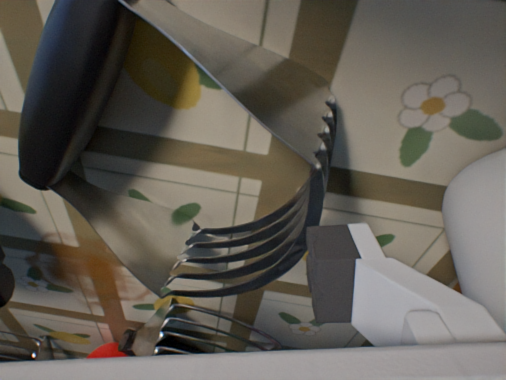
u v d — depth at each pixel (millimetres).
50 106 130
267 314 288
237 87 109
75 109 131
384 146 160
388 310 77
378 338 82
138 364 50
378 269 78
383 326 79
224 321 305
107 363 51
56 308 329
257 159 176
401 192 181
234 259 183
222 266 245
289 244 151
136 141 177
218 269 248
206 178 186
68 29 111
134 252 180
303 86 129
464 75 134
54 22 112
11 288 104
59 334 370
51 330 364
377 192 183
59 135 140
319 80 137
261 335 318
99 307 313
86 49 114
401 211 188
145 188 197
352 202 187
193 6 127
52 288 296
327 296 86
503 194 139
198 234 222
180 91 152
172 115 161
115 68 127
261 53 127
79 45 113
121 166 187
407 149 160
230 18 128
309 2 124
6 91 161
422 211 186
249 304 283
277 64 129
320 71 141
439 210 187
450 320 63
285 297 265
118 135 175
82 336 367
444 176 168
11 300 322
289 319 290
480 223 141
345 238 89
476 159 160
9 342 411
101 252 253
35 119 137
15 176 202
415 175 170
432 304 67
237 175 185
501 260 128
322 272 84
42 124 137
